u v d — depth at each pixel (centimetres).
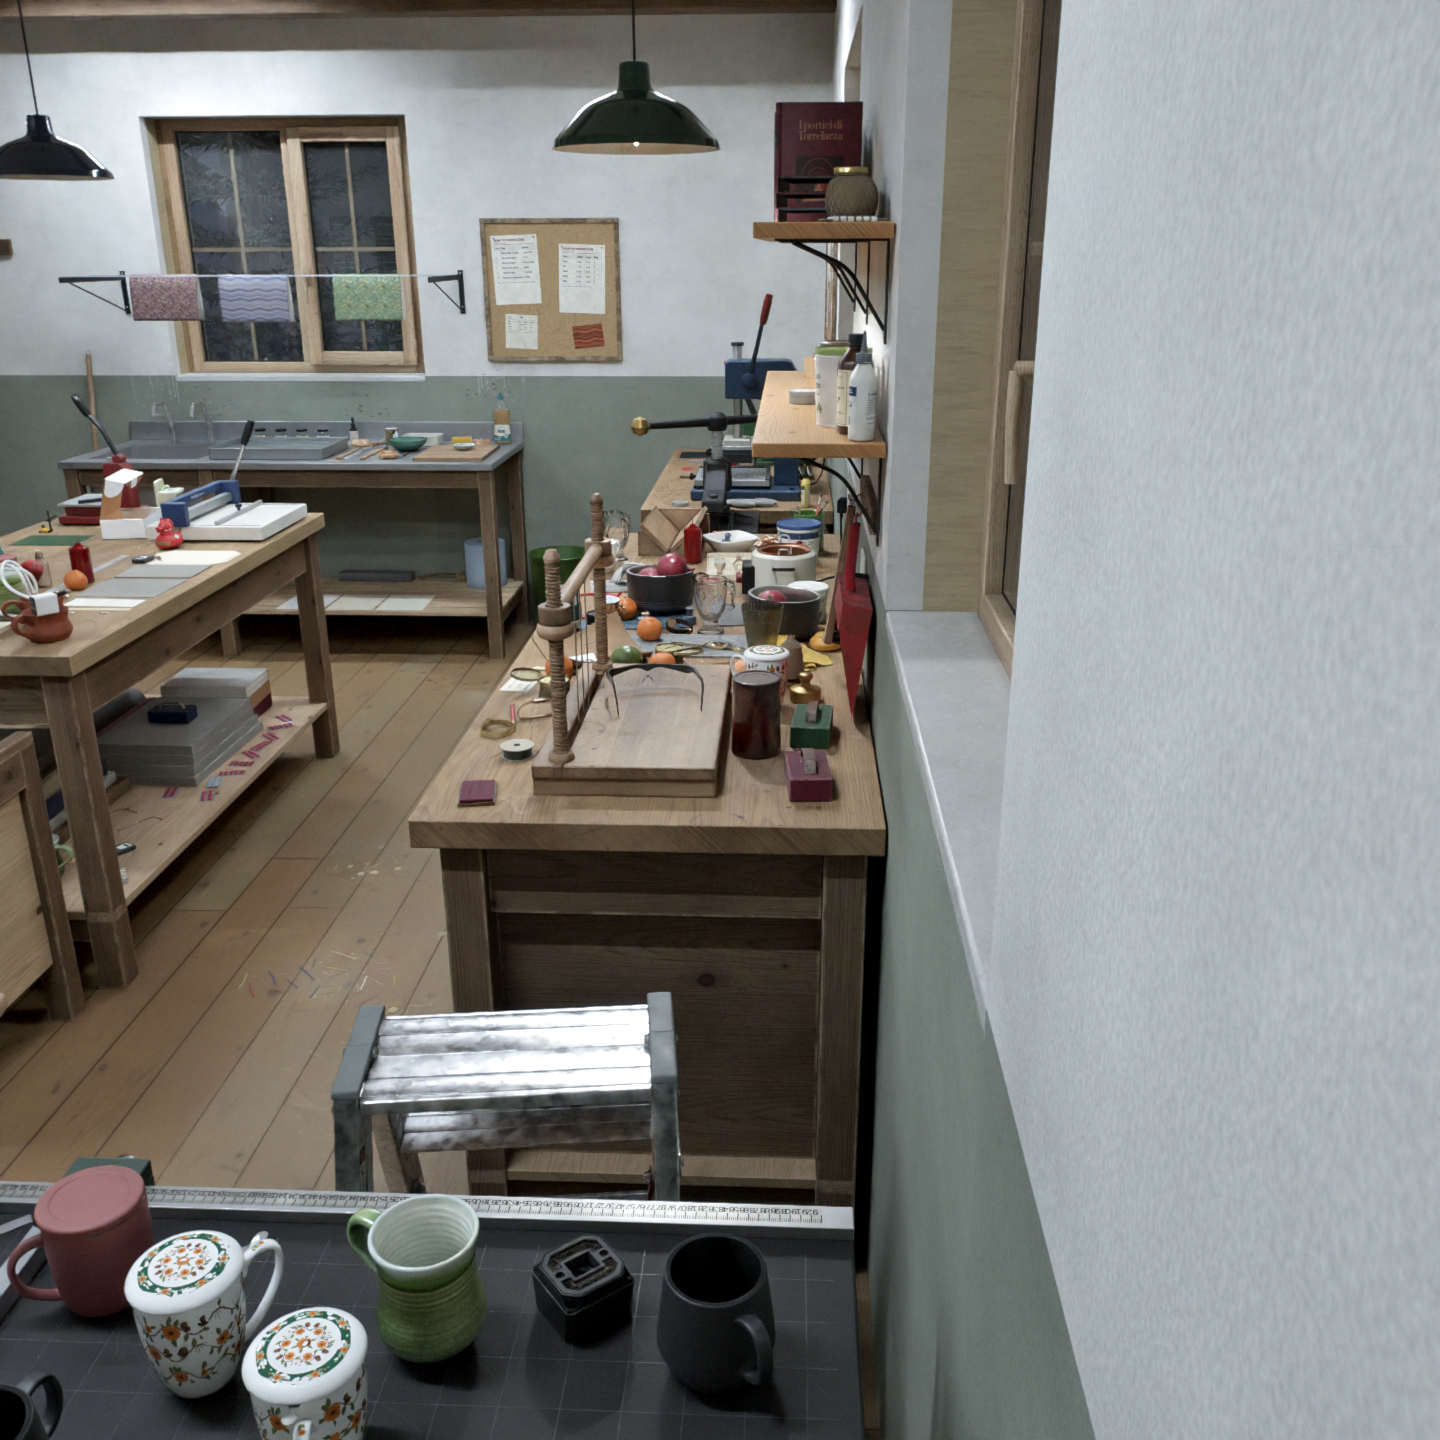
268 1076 292.6
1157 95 57.7
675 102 256.6
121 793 388.7
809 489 474.5
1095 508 68.4
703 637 298.6
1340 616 37.8
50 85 578.5
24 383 624.0
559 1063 168.5
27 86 579.1
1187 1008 51.7
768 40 558.8
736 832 203.0
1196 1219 50.2
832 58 559.9
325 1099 284.6
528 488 629.6
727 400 610.9
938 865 136.2
